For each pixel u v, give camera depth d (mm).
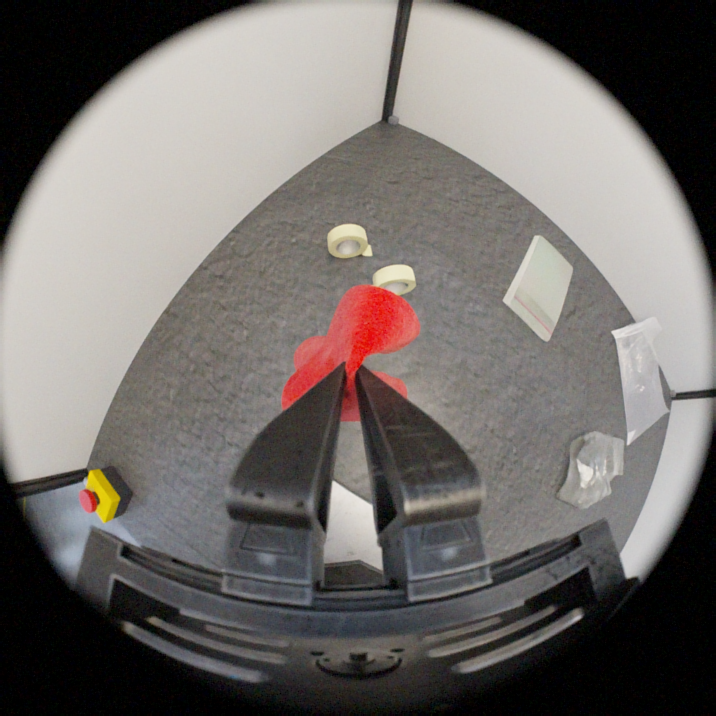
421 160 384
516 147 301
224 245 334
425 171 378
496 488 288
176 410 289
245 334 312
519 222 370
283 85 190
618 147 145
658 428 313
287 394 138
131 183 146
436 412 305
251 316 316
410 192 364
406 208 357
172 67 79
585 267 366
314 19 110
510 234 362
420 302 329
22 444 113
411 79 283
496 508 283
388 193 361
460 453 52
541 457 297
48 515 835
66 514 891
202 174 219
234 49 103
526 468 294
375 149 384
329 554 257
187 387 296
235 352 307
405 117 384
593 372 326
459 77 232
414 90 306
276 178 336
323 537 62
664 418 319
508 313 333
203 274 324
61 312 144
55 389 164
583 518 277
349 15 121
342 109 305
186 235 267
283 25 102
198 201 245
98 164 99
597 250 339
